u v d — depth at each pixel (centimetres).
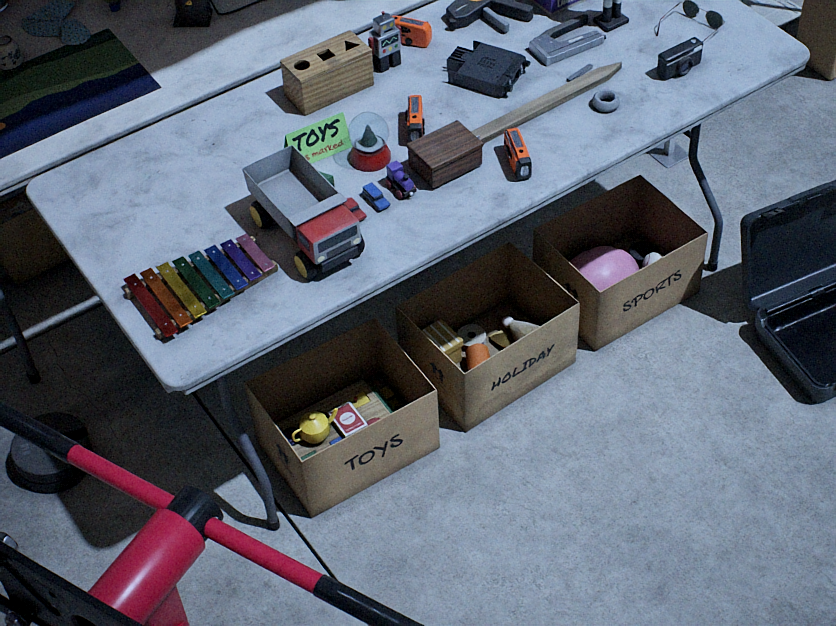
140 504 339.8
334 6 361.6
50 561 327.8
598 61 345.8
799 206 375.8
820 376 369.5
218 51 347.9
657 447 353.6
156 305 283.4
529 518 338.3
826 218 382.6
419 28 345.1
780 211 362.3
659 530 336.1
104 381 367.1
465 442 354.4
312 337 378.8
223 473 346.8
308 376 350.2
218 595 322.2
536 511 339.8
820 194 369.4
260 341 280.6
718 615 319.7
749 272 370.3
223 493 342.5
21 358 372.4
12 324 352.1
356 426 346.6
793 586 325.1
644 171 427.0
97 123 328.2
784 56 347.9
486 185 313.6
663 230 393.0
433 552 331.3
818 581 326.1
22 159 319.0
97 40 351.0
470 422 354.9
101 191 311.5
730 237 407.1
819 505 341.3
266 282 292.1
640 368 372.0
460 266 398.1
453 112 331.5
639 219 401.3
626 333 380.3
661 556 330.9
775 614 319.9
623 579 326.4
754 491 344.2
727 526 336.9
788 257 382.3
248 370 370.4
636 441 354.9
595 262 381.5
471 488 344.4
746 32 354.8
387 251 298.8
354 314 384.9
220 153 320.8
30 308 385.3
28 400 362.3
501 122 326.1
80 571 326.0
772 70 343.9
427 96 335.7
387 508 340.0
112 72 341.8
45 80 339.6
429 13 359.5
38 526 334.7
